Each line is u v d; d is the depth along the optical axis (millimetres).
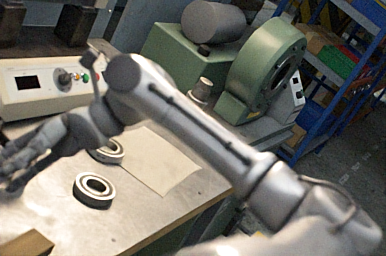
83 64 705
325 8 4686
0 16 1056
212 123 659
